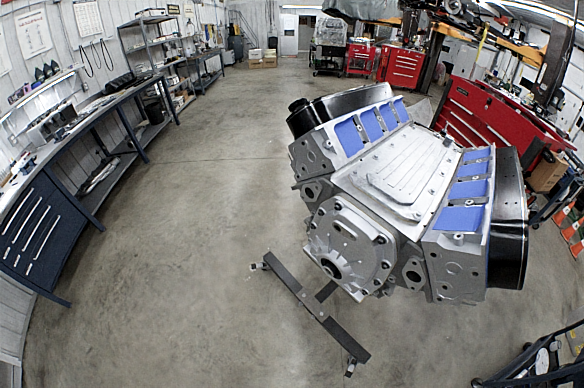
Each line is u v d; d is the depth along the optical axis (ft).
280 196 5.671
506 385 1.111
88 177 5.558
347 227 1.173
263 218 5.120
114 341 2.671
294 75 16.289
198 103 11.652
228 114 9.963
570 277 2.478
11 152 2.202
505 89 3.597
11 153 2.207
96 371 2.060
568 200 4.727
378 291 1.519
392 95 1.846
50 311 2.586
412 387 2.262
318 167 1.468
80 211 3.798
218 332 3.172
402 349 2.824
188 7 10.836
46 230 2.600
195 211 5.278
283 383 2.564
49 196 2.745
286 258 4.326
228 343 3.039
